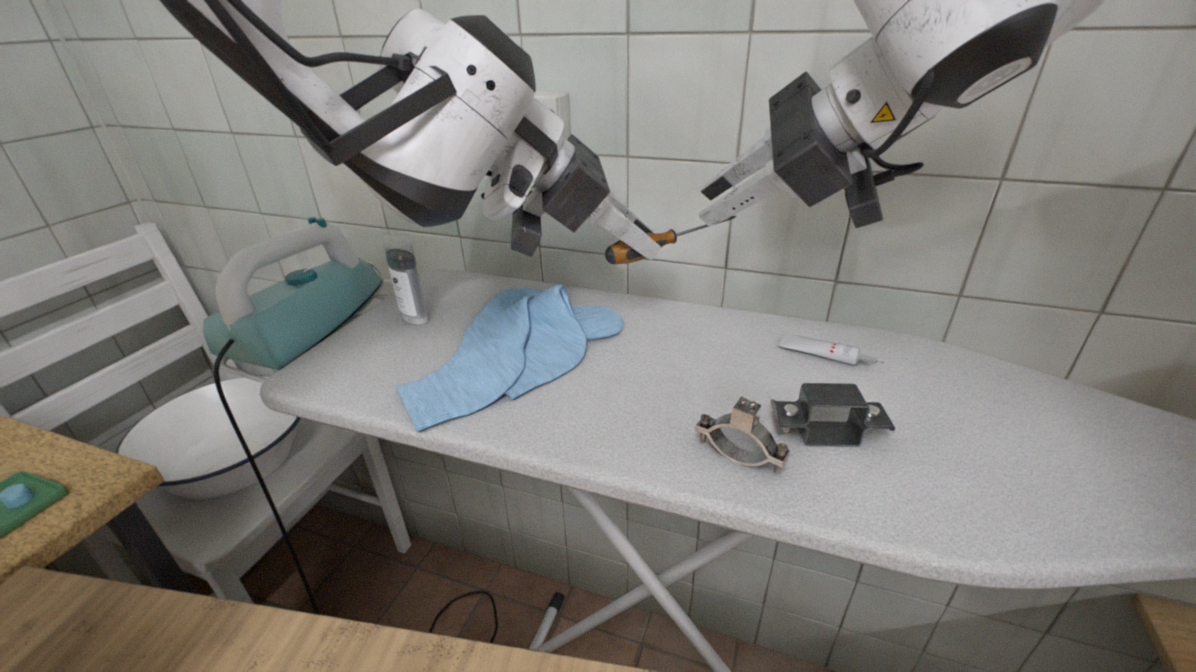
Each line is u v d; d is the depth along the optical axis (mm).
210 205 1129
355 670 468
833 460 528
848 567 1034
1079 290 671
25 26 985
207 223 1161
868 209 528
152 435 1121
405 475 1393
